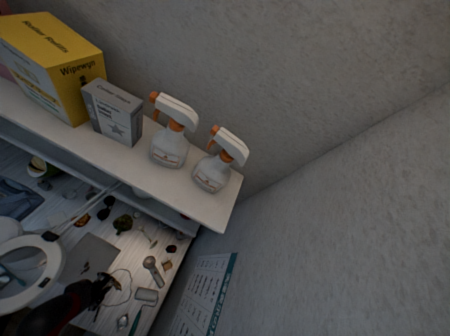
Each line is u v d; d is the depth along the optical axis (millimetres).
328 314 214
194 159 521
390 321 165
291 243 336
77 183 960
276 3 243
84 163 697
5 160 874
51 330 472
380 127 300
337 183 316
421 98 262
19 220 790
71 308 531
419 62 237
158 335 716
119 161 424
